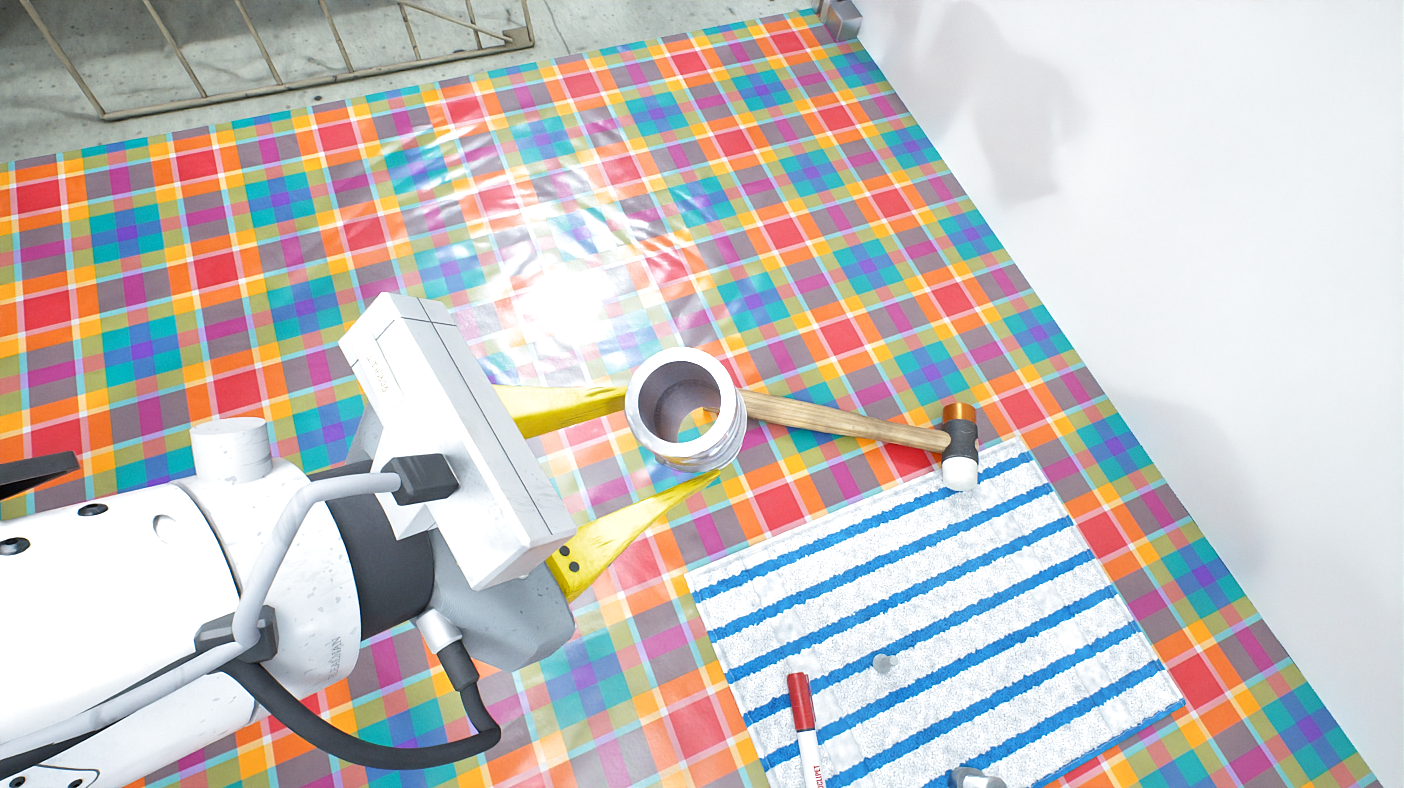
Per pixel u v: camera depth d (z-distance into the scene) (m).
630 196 0.895
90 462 0.684
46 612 0.161
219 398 0.725
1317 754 0.693
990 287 0.896
